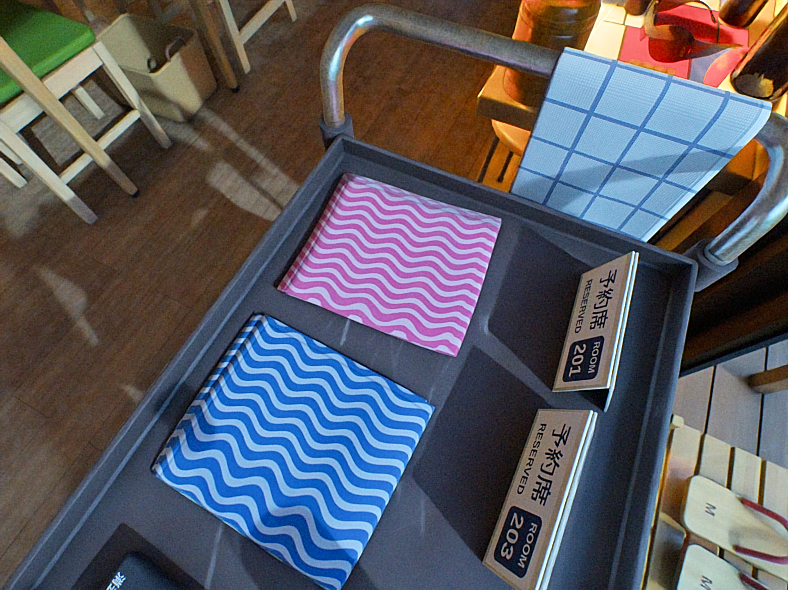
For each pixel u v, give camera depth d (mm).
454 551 285
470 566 281
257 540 285
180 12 1964
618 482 303
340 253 386
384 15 383
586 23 497
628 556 272
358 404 323
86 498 292
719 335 580
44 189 1491
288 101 1681
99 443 1100
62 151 1573
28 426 1122
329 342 353
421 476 306
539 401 329
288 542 282
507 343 351
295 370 337
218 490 299
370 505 291
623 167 394
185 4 1807
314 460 306
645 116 344
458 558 283
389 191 418
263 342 349
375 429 312
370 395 326
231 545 288
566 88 356
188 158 1549
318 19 1926
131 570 268
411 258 383
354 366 338
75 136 1196
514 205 398
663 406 307
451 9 1948
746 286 526
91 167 1535
